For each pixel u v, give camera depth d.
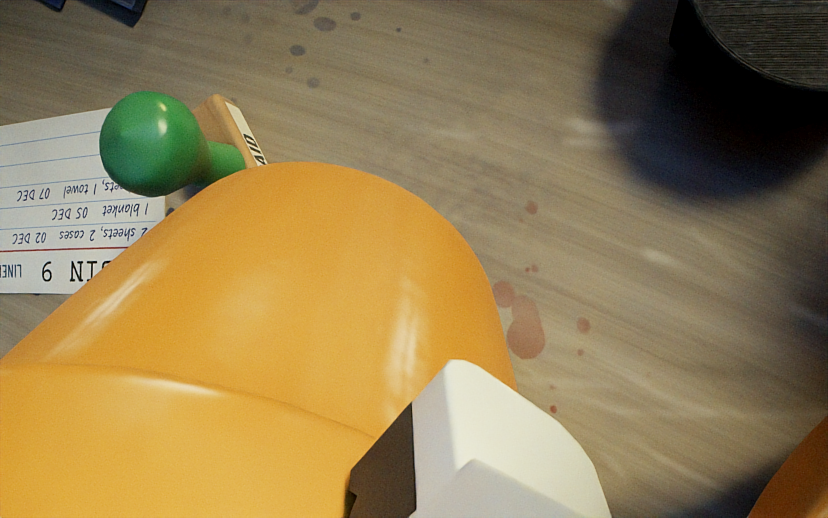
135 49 0.259
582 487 0.058
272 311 0.097
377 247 0.118
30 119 0.290
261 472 0.067
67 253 0.295
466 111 0.211
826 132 0.167
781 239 0.179
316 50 0.227
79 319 0.103
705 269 0.190
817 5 0.134
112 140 0.191
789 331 0.183
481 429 0.054
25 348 0.103
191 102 0.253
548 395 0.220
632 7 0.181
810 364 0.183
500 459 0.053
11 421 0.071
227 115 0.231
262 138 0.244
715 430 0.199
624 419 0.211
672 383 0.202
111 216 0.280
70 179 0.286
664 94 0.184
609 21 0.185
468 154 0.214
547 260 0.211
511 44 0.199
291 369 0.088
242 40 0.238
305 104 0.234
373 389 0.091
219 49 0.243
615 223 0.199
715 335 0.193
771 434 0.192
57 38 0.274
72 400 0.072
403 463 0.057
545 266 0.211
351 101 0.227
